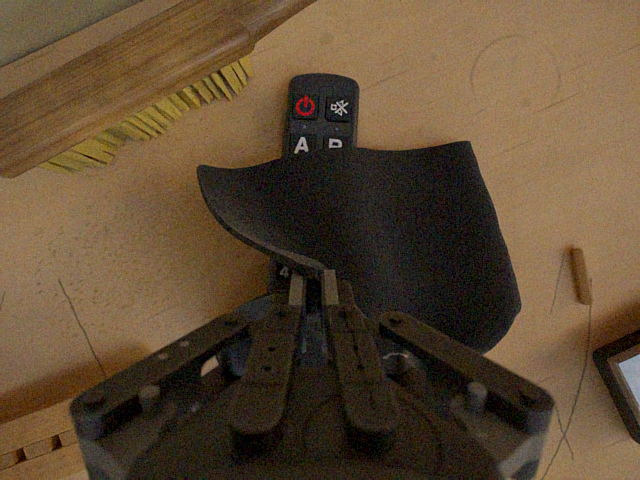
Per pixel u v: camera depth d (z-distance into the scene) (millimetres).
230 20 216
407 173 274
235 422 85
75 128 221
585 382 277
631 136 275
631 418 262
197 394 123
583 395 277
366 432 83
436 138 280
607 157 276
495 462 87
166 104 260
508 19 277
